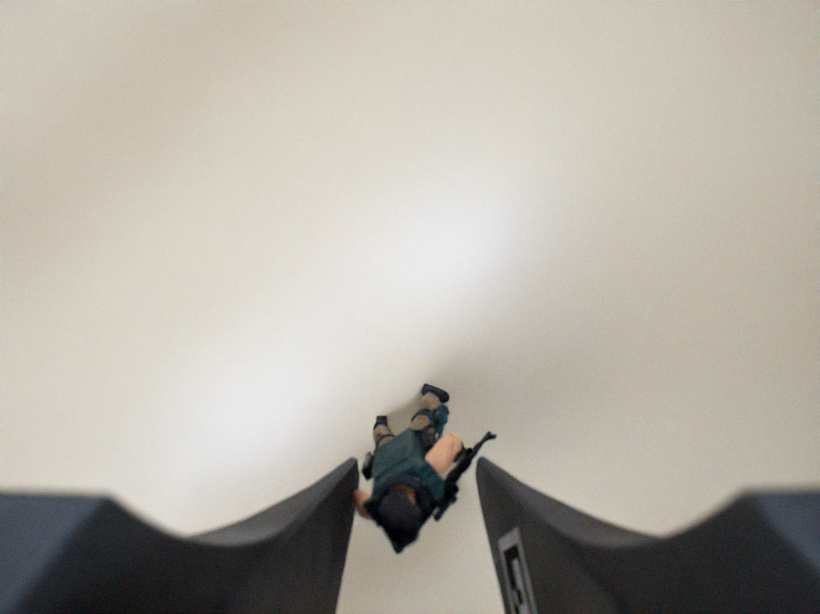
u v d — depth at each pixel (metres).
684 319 0.188
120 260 0.194
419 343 0.191
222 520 0.194
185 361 0.194
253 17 0.192
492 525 0.109
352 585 0.193
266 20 0.191
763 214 0.187
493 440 0.190
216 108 0.192
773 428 0.187
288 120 0.192
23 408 0.196
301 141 0.191
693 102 0.187
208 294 0.193
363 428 0.192
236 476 0.193
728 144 0.187
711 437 0.188
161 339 0.194
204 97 0.192
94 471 0.195
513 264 0.190
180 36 0.192
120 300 0.194
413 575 0.192
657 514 0.189
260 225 0.192
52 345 0.195
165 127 0.193
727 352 0.188
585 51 0.188
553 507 0.078
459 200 0.190
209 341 0.193
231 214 0.192
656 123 0.188
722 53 0.187
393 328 0.191
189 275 0.193
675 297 0.188
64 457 0.195
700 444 0.188
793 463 0.187
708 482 0.188
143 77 0.193
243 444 0.193
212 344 0.193
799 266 0.186
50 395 0.195
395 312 0.191
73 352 0.195
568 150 0.189
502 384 0.190
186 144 0.193
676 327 0.188
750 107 0.186
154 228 0.193
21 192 0.195
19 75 0.194
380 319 0.191
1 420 0.196
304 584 0.075
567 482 0.190
